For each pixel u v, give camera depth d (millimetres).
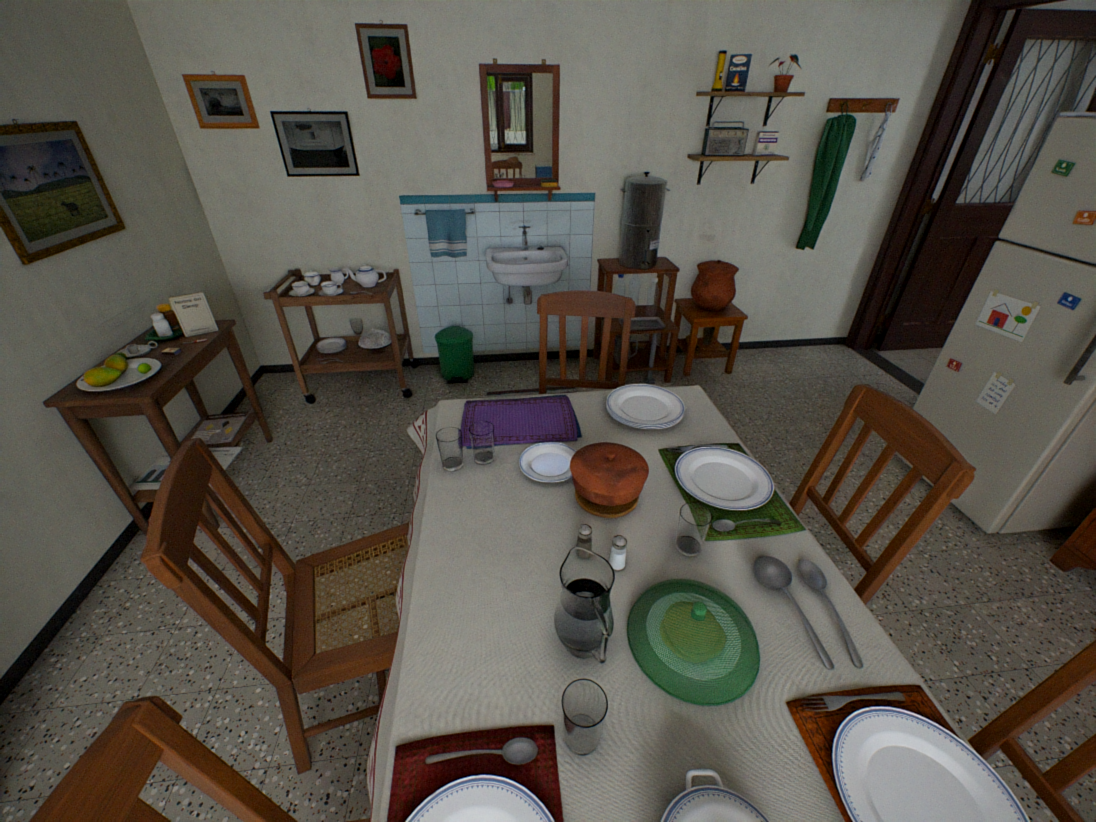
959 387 2192
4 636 1563
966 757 756
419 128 2703
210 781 738
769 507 1244
